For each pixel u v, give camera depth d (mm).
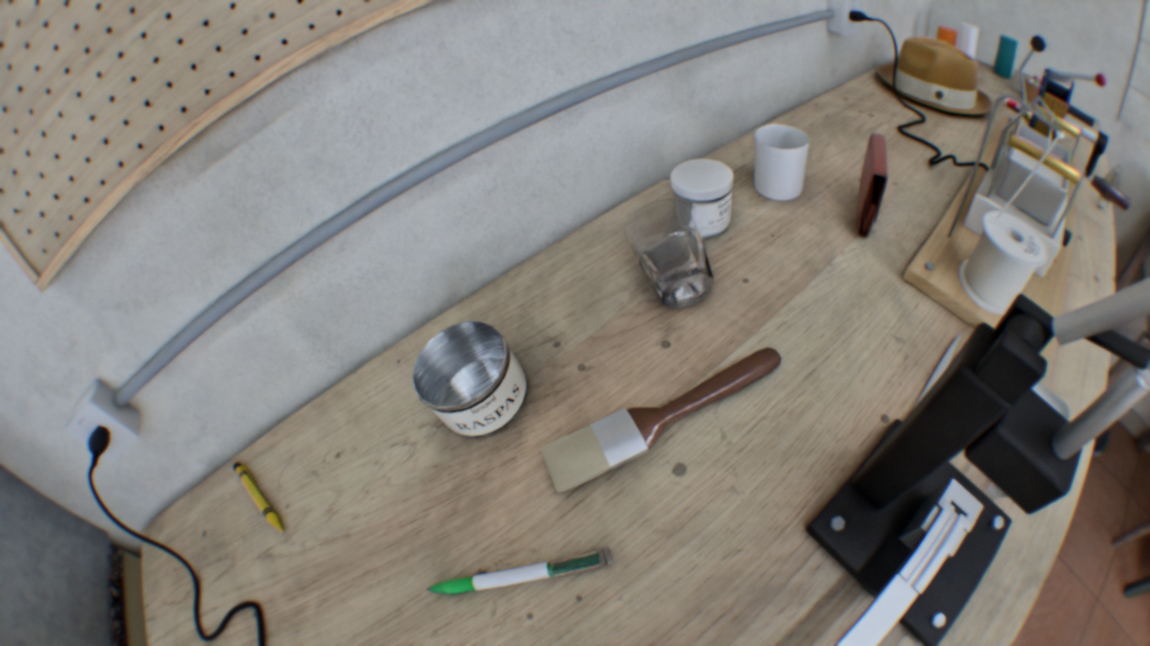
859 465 262
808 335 355
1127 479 539
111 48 141
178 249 273
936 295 334
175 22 169
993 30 688
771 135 487
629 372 373
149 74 176
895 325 336
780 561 239
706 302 407
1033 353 99
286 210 328
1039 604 512
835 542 225
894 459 193
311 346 416
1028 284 295
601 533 283
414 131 364
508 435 355
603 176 531
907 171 481
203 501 352
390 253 420
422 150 380
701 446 312
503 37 357
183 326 306
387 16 270
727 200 435
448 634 245
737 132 632
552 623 243
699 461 304
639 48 447
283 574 286
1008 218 275
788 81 634
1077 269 296
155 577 278
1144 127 358
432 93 353
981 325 139
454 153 384
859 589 208
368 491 339
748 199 501
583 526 289
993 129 522
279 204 321
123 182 197
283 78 265
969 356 132
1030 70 649
